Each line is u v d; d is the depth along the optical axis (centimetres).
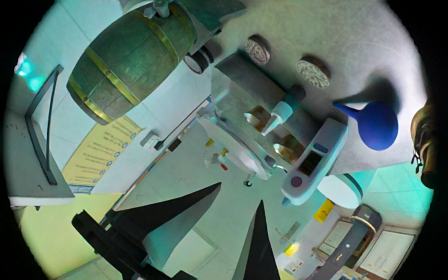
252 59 27.7
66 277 108.4
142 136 89.7
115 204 119.1
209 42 34.2
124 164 93.0
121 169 93.7
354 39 13.2
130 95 19.4
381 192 158.1
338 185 78.0
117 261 9.2
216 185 14.3
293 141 37.5
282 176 123.8
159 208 10.3
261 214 12.2
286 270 306.1
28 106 26.7
